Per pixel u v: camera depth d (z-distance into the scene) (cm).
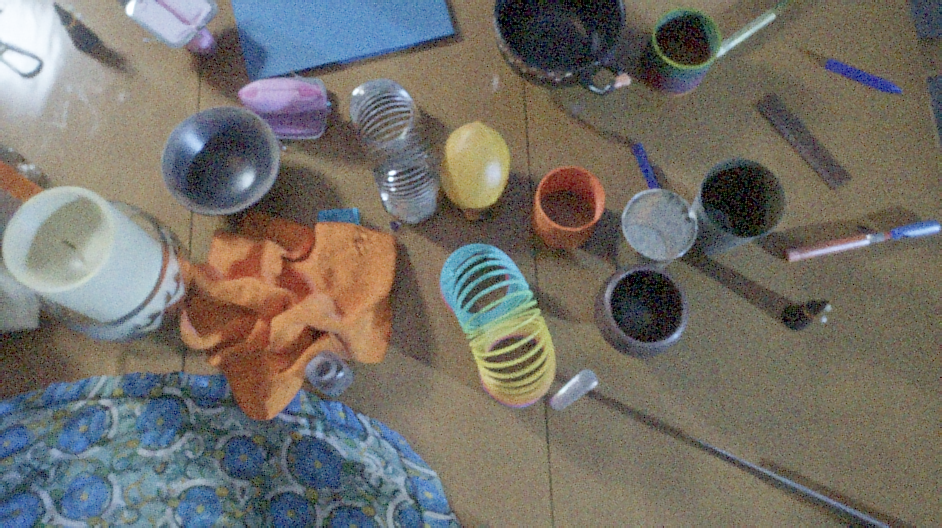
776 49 90.0
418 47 89.5
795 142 86.5
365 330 77.8
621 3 81.5
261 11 89.6
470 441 77.6
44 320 80.5
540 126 87.0
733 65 89.3
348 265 79.4
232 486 75.8
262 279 81.1
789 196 85.1
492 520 75.6
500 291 81.8
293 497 75.5
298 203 84.2
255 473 76.1
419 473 76.2
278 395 75.2
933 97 171.4
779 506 76.3
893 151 86.7
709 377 79.6
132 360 79.5
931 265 83.1
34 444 76.7
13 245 65.4
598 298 74.8
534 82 82.8
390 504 75.5
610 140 86.6
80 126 86.4
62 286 64.4
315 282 78.3
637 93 88.2
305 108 82.6
